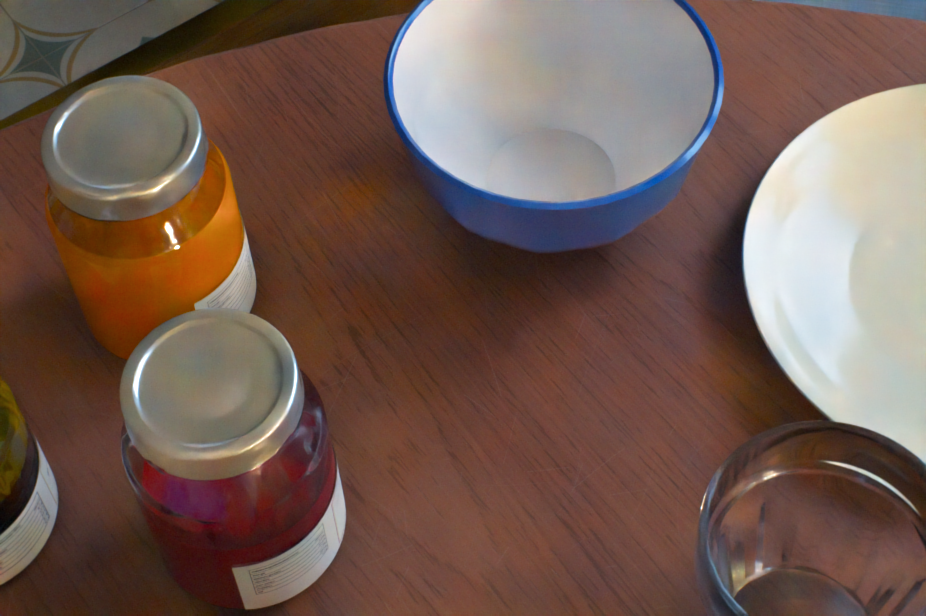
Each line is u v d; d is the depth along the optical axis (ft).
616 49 2.358
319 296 2.290
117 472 2.145
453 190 2.093
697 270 2.293
